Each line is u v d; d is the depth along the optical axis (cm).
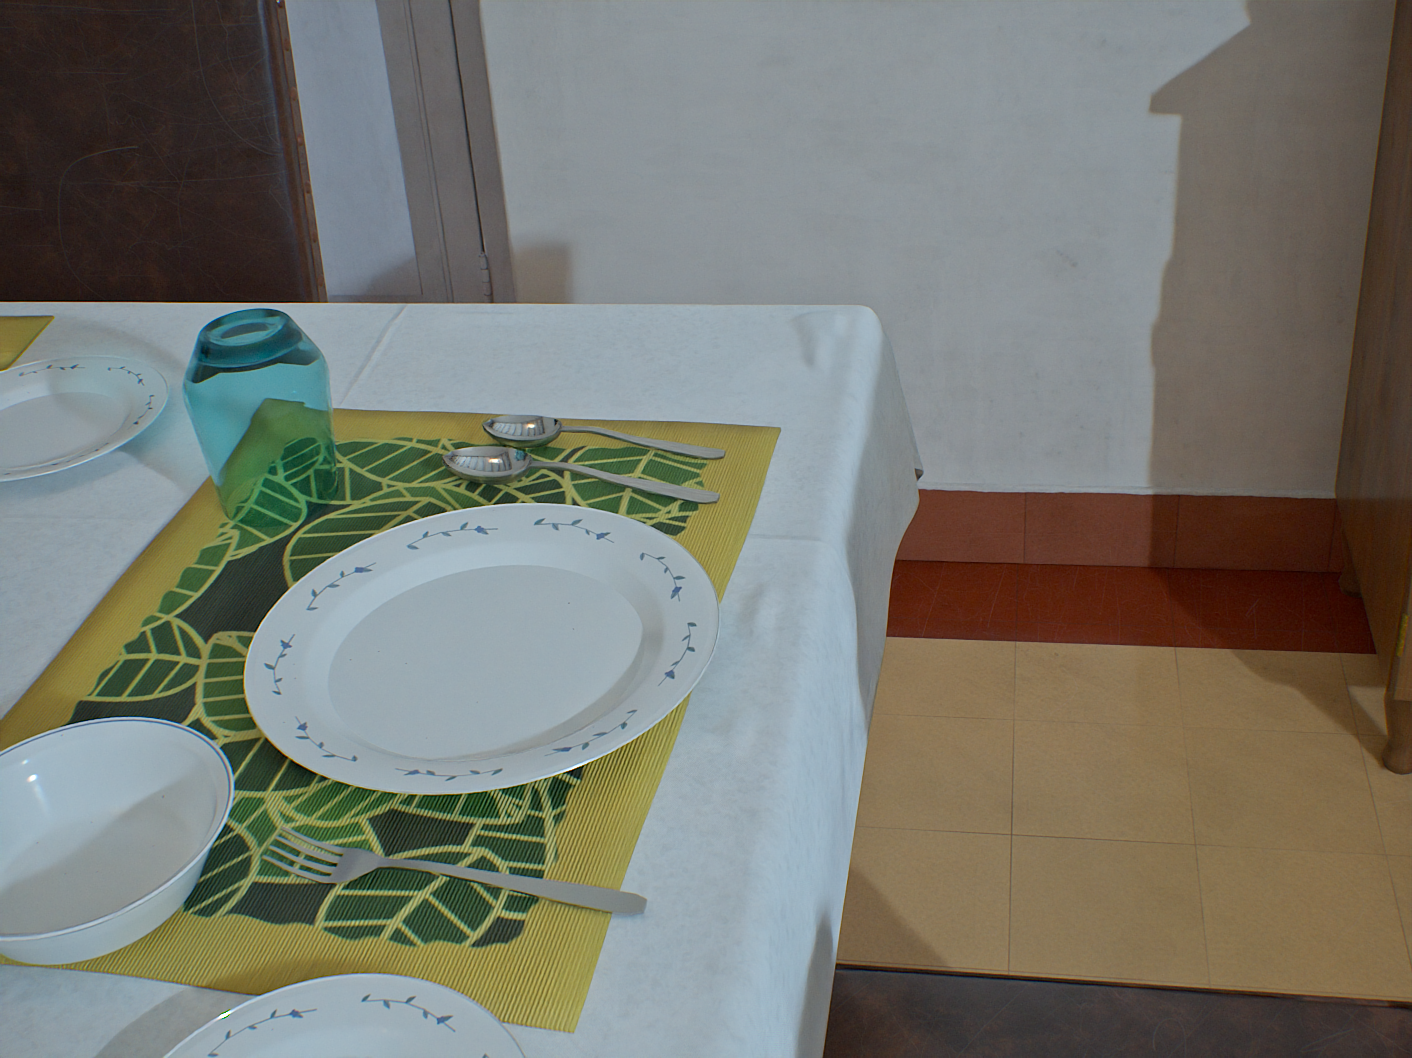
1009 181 218.9
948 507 241.8
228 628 103.6
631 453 117.5
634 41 217.6
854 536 112.5
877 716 218.8
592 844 85.8
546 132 225.3
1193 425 231.3
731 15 214.1
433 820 88.1
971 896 191.7
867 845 199.6
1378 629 201.1
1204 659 223.7
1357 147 210.0
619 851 85.2
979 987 119.1
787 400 122.7
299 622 100.5
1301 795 201.4
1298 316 221.6
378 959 80.4
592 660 97.5
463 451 116.8
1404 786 201.5
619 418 122.2
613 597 102.5
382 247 272.2
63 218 169.0
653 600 100.6
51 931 77.4
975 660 226.9
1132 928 186.2
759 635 99.1
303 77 260.4
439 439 121.0
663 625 98.3
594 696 94.8
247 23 158.6
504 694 95.5
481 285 272.5
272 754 93.4
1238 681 219.5
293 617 100.7
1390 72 201.7
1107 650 226.7
